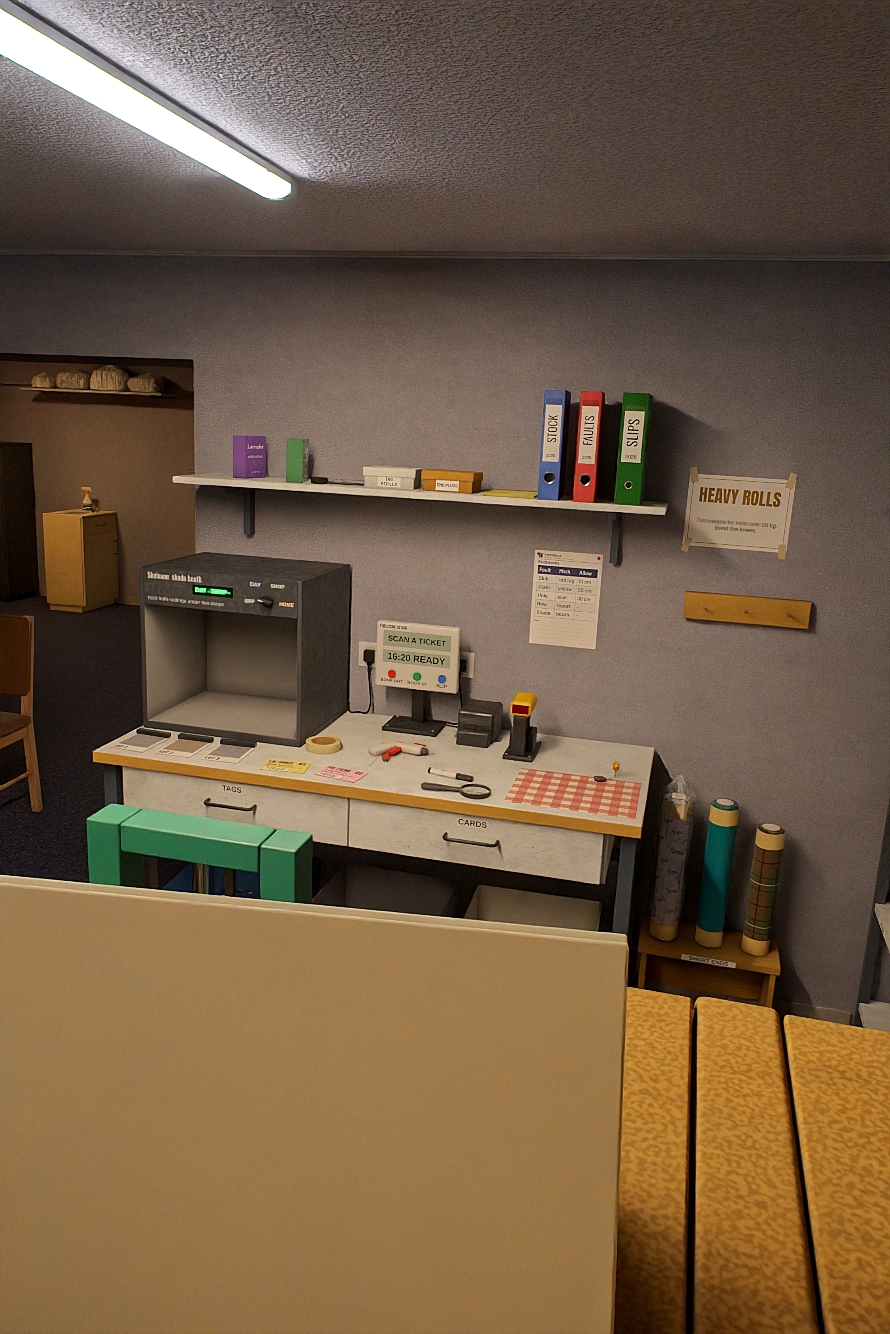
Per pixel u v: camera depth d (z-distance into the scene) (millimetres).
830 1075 190
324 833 2692
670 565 2960
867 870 3013
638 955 3259
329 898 3166
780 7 1151
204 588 2877
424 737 3067
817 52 1280
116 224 2721
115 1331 101
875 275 2660
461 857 2606
